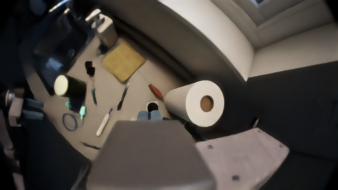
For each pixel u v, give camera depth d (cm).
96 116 35.3
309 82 8.1
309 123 11.4
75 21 31.2
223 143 5.8
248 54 23.1
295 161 20.5
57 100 29.4
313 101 8.5
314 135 10.0
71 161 90.3
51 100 28.1
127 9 26.2
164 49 37.8
